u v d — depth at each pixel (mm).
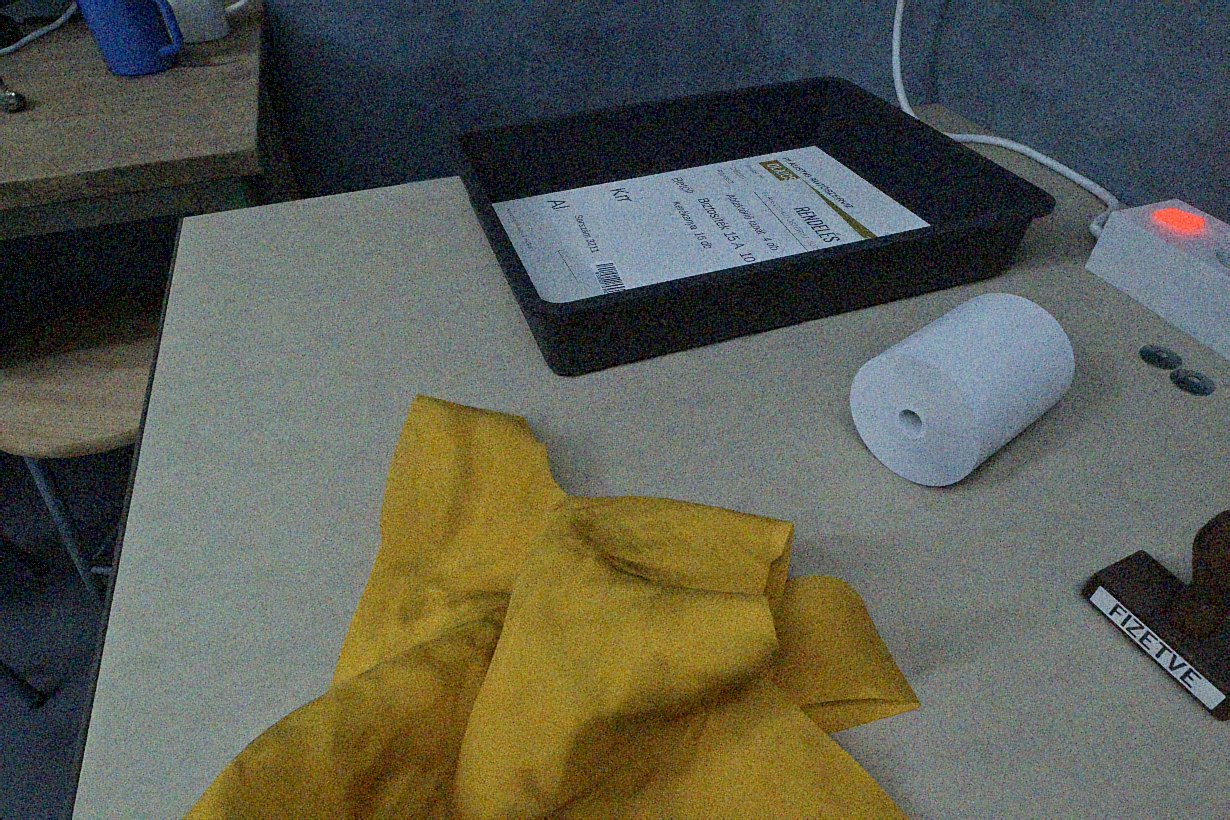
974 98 695
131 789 259
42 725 1041
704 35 1183
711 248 521
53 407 848
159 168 681
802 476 366
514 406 407
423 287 496
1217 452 375
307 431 394
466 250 532
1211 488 358
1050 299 479
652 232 539
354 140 1297
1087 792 256
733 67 1117
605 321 401
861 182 597
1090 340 446
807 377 423
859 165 618
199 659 296
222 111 766
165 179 689
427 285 498
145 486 366
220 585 322
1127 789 256
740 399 409
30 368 901
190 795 258
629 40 1342
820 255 416
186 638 303
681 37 1265
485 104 1331
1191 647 276
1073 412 399
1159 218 470
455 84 1292
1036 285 491
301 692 285
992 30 659
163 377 428
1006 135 670
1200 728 272
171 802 256
